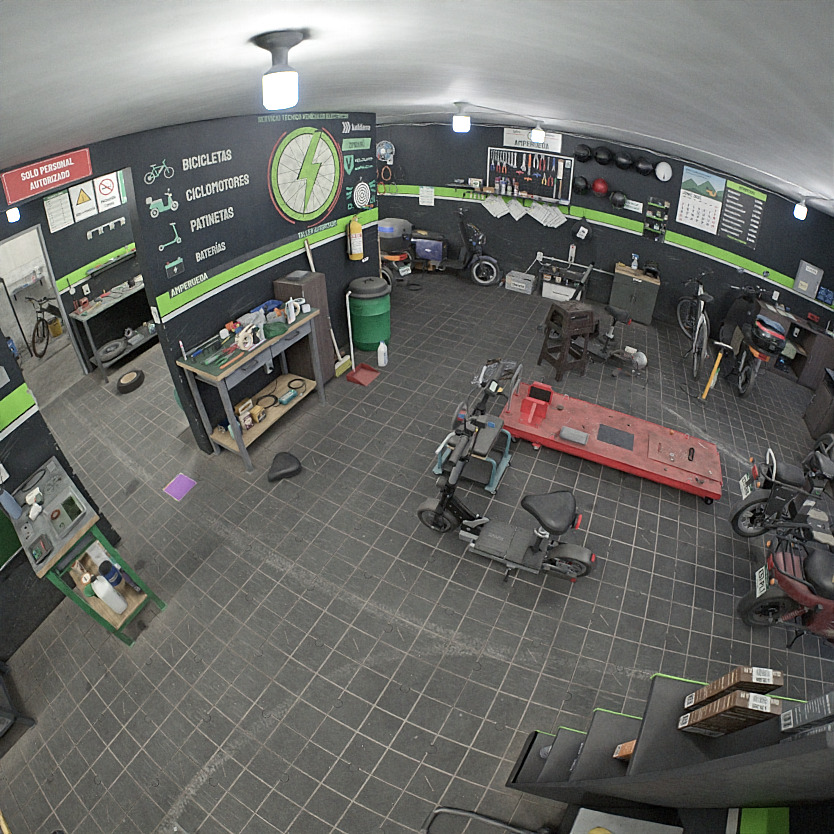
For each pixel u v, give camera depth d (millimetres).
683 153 2973
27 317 4641
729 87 607
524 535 2205
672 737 496
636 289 4586
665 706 554
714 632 1694
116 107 824
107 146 1331
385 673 1716
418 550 2315
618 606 1947
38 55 306
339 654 1787
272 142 2376
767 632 1591
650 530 2348
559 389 3601
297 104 1996
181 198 1945
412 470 2826
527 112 2588
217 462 2840
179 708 1406
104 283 3790
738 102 696
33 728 1035
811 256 3208
